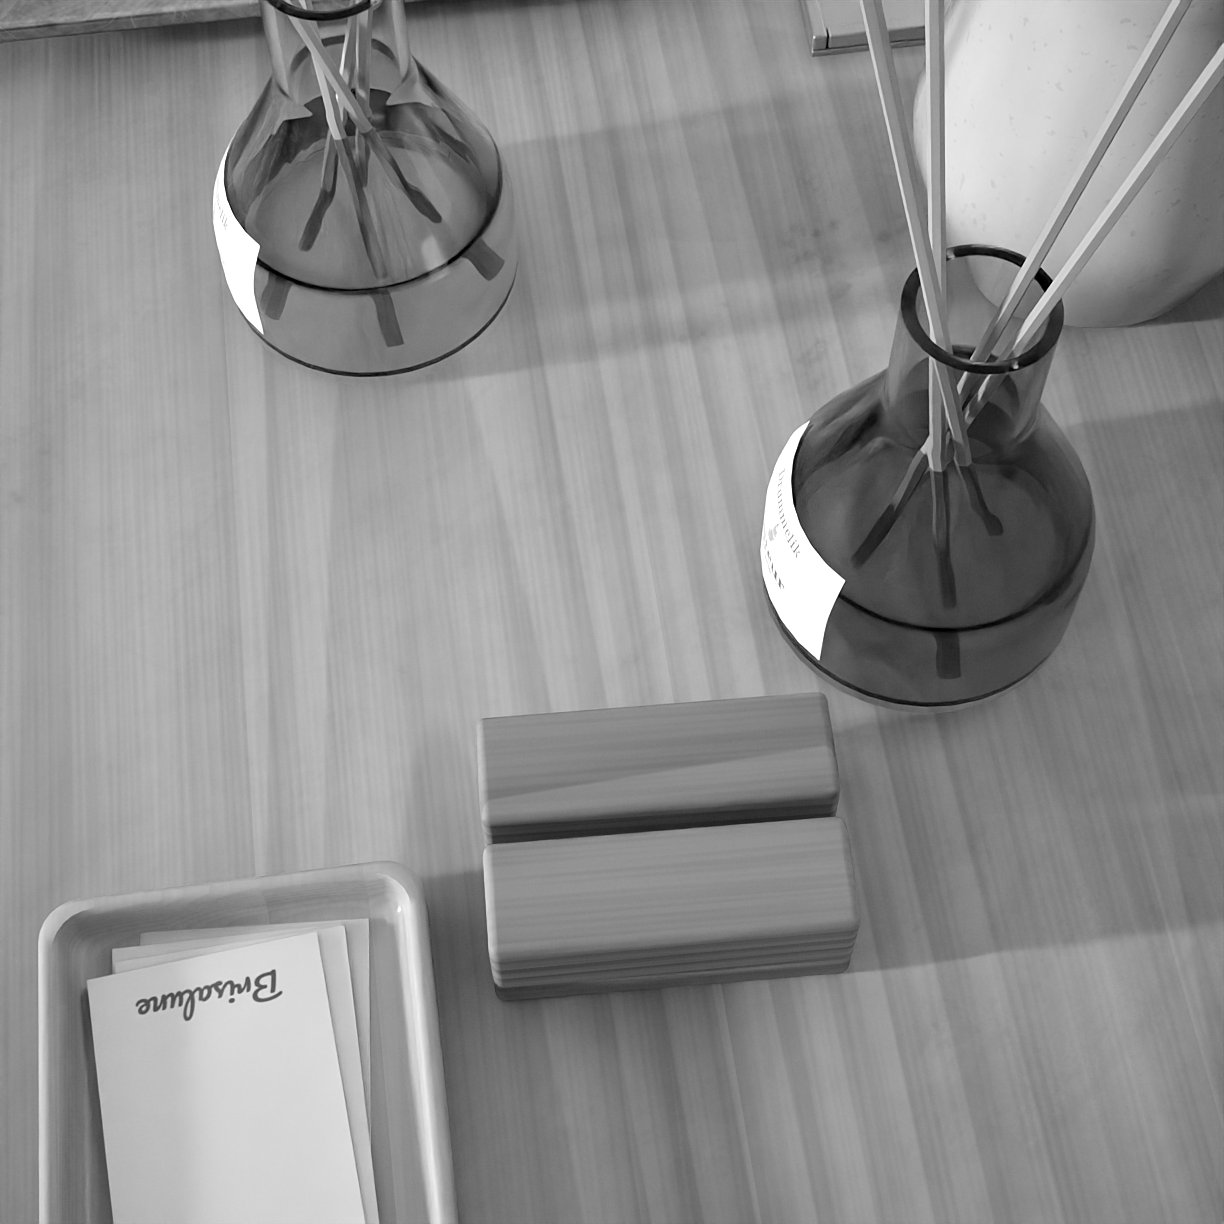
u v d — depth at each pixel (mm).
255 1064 400
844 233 508
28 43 539
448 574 462
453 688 448
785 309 497
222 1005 406
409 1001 409
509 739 411
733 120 526
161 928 417
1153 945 420
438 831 432
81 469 475
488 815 404
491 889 396
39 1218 381
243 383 487
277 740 442
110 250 506
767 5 545
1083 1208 395
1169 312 496
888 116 311
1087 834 432
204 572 462
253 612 457
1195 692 448
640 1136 401
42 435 480
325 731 443
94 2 521
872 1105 404
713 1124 403
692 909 394
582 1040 411
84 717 445
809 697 416
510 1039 411
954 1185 397
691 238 507
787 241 507
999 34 435
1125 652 452
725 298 499
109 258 505
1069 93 429
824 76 533
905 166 323
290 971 409
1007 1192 396
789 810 411
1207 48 415
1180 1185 397
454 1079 407
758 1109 404
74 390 486
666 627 455
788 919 393
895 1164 399
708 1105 404
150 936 416
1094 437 479
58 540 466
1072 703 446
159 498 472
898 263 504
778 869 398
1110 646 453
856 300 498
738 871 398
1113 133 348
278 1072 400
